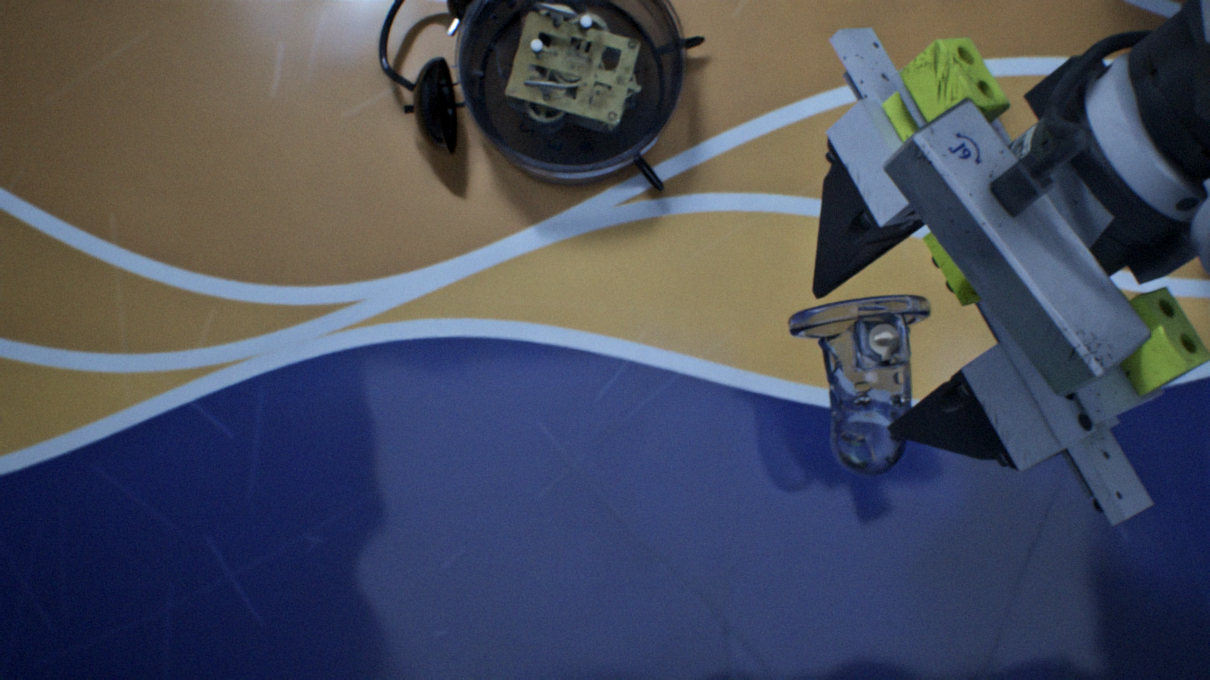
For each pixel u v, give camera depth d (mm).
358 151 751
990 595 728
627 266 745
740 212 749
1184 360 473
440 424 735
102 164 749
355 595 725
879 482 734
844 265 552
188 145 750
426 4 761
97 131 751
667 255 746
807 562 729
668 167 752
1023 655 725
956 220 423
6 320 739
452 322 741
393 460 733
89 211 746
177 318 740
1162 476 736
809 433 736
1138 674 724
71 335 738
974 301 490
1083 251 420
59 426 733
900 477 734
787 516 731
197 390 736
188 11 759
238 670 720
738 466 734
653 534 730
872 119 513
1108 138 441
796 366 740
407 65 757
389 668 721
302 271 743
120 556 726
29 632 721
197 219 746
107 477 730
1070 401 479
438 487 731
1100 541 732
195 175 749
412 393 737
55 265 742
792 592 727
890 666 723
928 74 488
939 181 419
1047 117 418
